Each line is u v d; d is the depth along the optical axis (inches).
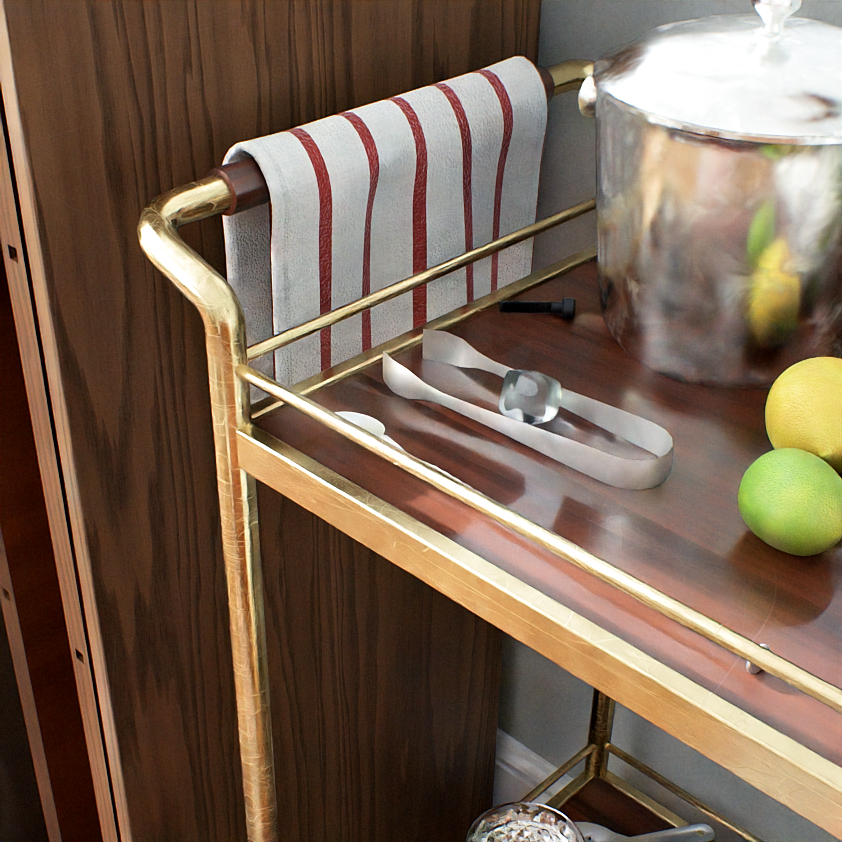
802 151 26.70
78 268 31.64
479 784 57.12
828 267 28.52
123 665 38.15
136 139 31.40
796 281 28.56
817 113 26.73
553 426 29.41
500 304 33.68
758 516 25.06
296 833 48.20
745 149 26.86
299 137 31.09
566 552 22.89
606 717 49.19
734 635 20.98
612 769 54.17
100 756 41.11
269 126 34.20
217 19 31.73
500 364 30.62
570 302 33.47
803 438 26.55
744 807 49.46
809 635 23.59
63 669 43.86
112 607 36.91
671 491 27.33
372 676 47.77
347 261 32.91
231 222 32.10
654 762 52.13
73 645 39.16
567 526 26.28
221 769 43.45
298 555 41.97
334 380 30.88
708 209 27.90
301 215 31.13
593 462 27.48
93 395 33.48
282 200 30.51
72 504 34.95
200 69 31.94
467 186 35.01
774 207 27.46
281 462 28.07
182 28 31.11
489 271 37.59
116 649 37.68
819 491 24.49
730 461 28.29
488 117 34.76
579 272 36.07
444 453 28.46
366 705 48.23
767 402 27.95
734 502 27.02
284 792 46.61
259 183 30.43
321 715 46.40
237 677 32.98
